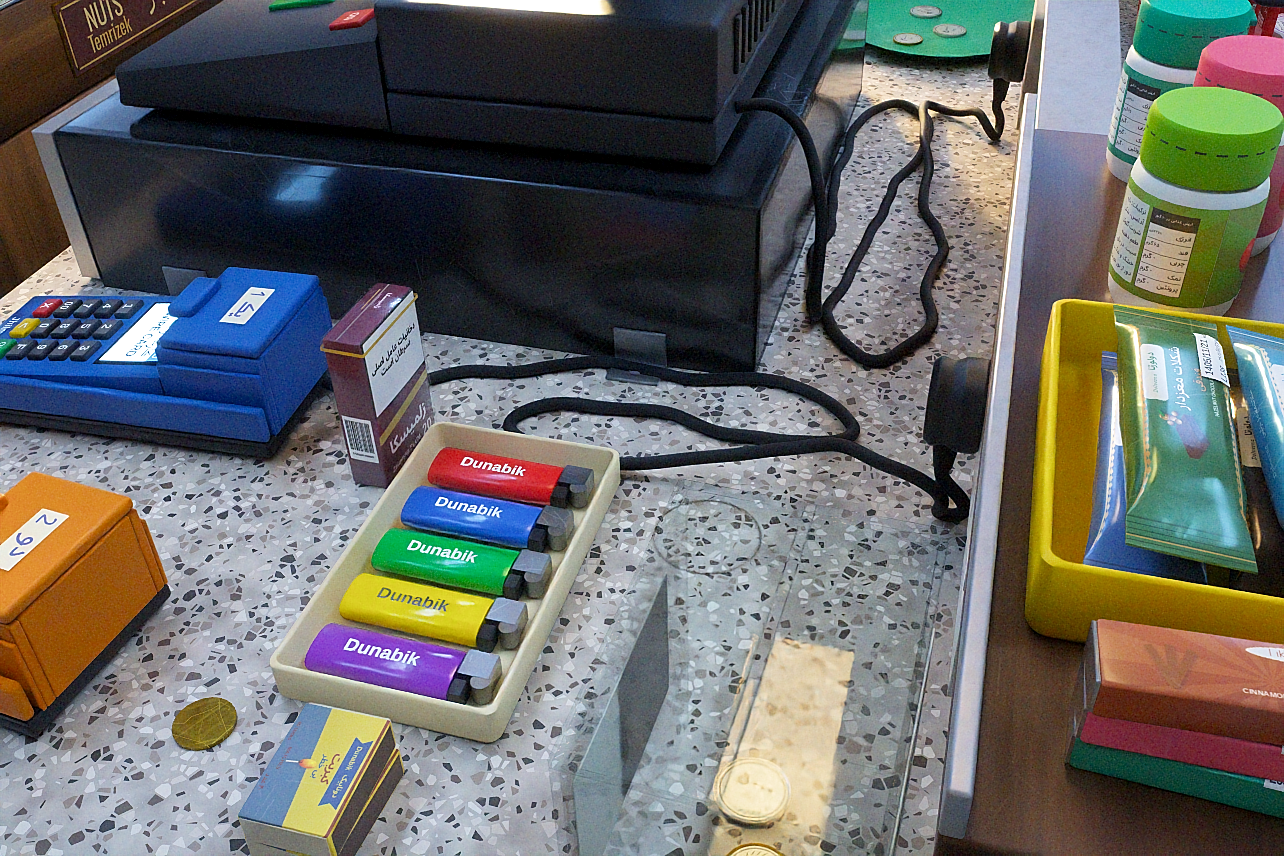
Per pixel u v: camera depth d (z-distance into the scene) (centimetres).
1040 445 37.4
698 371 68.7
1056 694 31.9
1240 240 42.9
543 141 66.0
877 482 60.7
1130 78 52.2
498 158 67.1
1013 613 34.2
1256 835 28.5
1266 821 28.8
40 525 50.2
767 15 70.8
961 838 28.6
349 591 53.6
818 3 85.1
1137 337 37.9
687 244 64.0
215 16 76.7
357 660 50.6
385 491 58.3
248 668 52.4
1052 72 67.6
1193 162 41.5
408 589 53.7
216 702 50.7
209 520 60.0
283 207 70.2
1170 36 50.0
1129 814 29.0
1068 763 30.2
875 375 67.9
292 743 45.4
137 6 221.6
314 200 69.2
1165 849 28.3
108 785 47.8
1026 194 50.2
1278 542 33.2
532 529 56.9
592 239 65.5
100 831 46.2
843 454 62.5
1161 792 29.5
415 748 48.8
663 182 64.2
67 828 46.3
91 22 211.1
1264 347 37.8
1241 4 50.3
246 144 69.5
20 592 47.2
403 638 51.7
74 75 209.1
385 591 53.6
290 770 44.5
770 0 70.6
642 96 62.8
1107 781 29.8
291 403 64.3
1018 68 85.7
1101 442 37.4
